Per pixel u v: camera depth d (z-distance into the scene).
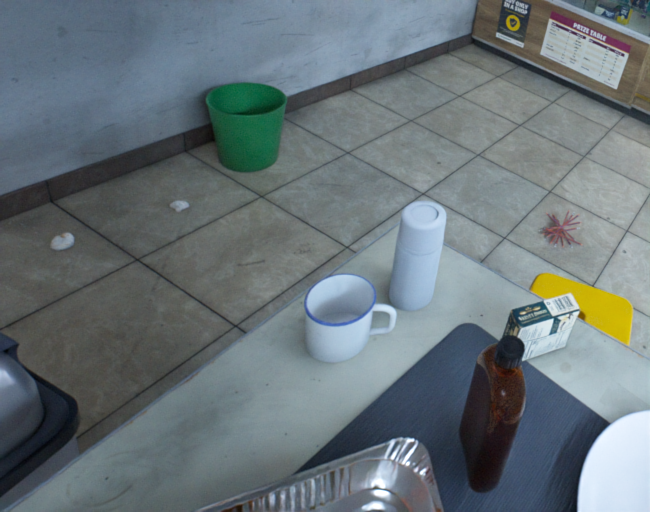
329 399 0.688
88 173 1.721
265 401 0.665
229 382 0.671
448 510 0.619
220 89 1.967
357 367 0.735
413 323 0.819
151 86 1.800
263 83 2.214
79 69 1.587
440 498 0.587
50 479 0.544
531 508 0.645
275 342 0.732
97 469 0.561
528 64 3.521
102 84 1.660
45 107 1.548
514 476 0.671
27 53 1.458
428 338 0.805
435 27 3.181
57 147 1.619
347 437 0.654
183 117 1.952
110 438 0.587
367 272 0.876
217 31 1.935
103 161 1.751
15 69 1.449
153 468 0.575
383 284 0.865
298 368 0.711
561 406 0.770
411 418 0.695
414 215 0.778
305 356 0.727
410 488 0.605
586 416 0.768
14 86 1.462
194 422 0.623
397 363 0.757
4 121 1.474
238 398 0.659
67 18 1.508
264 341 0.729
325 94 2.557
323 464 0.583
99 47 1.611
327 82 2.550
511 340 0.592
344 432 0.658
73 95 1.600
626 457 0.725
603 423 0.766
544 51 3.408
